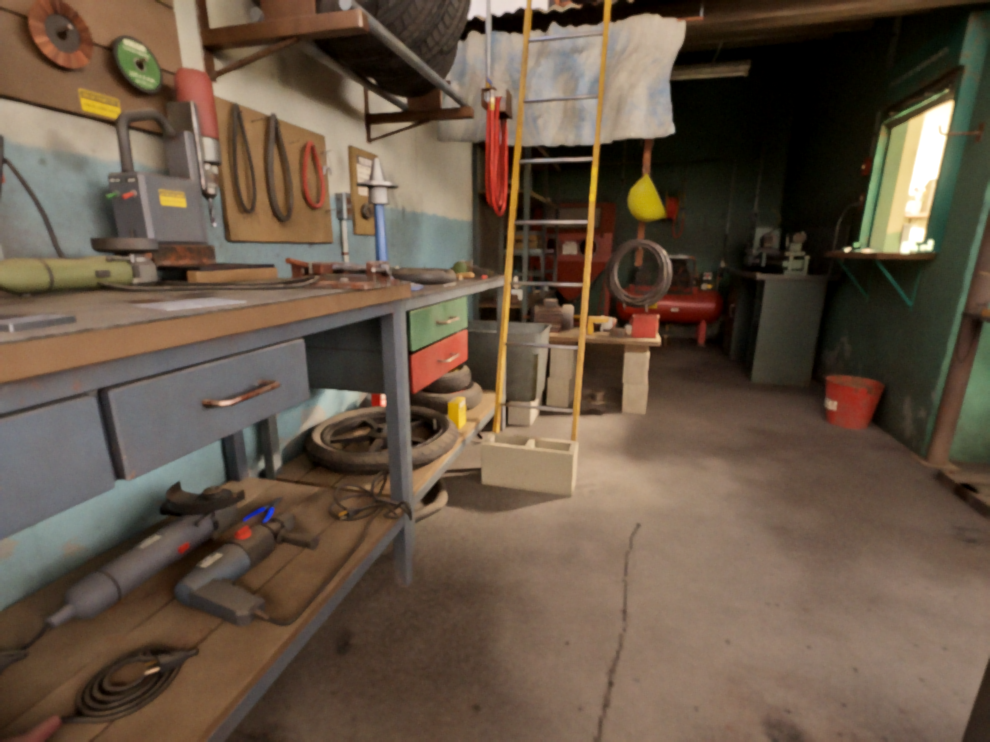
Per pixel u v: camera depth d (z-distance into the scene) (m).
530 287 4.767
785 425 2.806
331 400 2.054
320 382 1.551
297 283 1.038
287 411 1.789
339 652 1.208
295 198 1.714
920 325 2.467
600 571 1.521
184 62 1.290
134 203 1.049
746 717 1.049
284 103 1.658
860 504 1.937
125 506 1.224
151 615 0.964
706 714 1.055
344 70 1.638
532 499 1.954
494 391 2.652
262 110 1.565
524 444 2.099
